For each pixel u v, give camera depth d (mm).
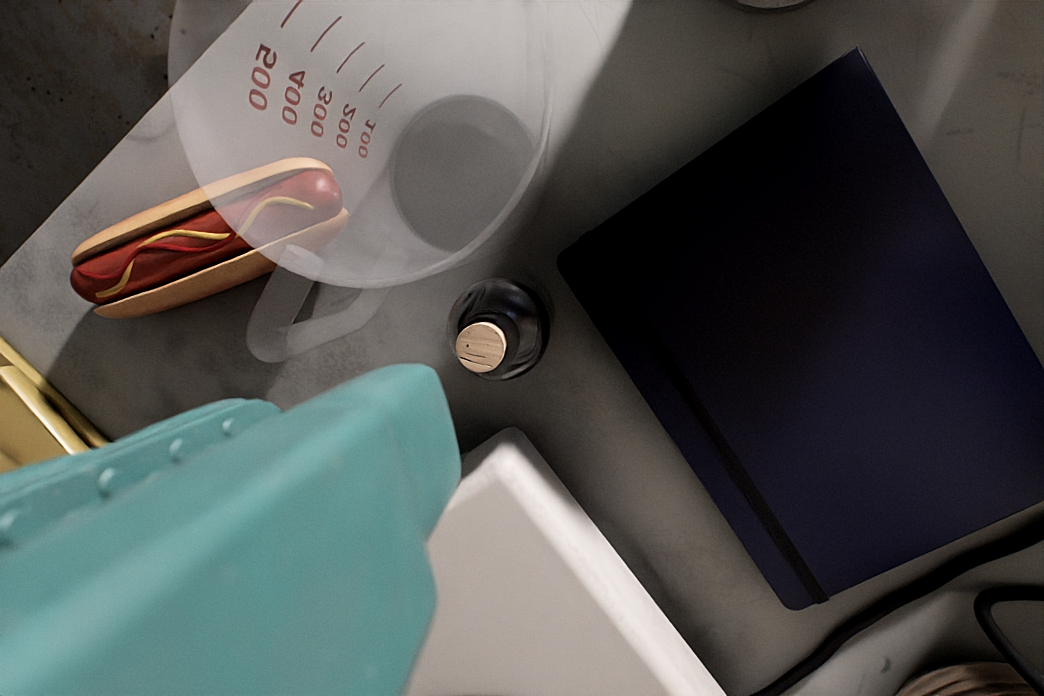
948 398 210
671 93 216
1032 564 237
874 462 218
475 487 197
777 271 208
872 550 226
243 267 224
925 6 199
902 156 194
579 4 213
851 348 210
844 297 207
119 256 228
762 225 205
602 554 220
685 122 217
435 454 60
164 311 265
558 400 249
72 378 280
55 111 1184
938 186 195
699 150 219
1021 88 200
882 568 227
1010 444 210
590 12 213
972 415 210
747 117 214
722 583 258
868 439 217
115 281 231
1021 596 235
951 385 208
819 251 204
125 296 241
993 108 203
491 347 144
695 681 220
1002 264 214
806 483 224
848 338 210
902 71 204
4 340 279
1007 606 243
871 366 211
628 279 215
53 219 262
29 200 1238
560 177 228
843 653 258
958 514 219
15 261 269
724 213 206
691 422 225
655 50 213
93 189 256
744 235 206
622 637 201
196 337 265
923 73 203
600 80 218
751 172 201
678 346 219
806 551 230
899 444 216
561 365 245
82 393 281
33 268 269
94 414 283
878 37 203
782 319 211
